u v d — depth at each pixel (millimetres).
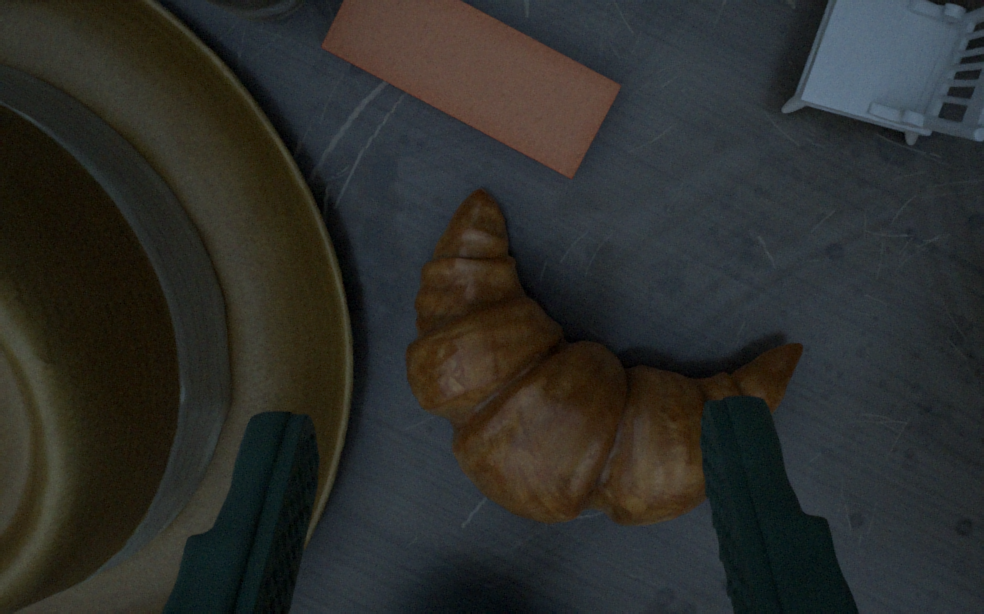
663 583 418
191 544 181
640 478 365
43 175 340
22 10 397
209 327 392
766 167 397
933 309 401
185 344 372
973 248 398
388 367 412
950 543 412
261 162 395
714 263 402
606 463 370
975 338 402
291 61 399
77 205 344
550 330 374
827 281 402
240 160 398
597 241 403
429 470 416
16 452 324
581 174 400
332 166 403
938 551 413
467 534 419
